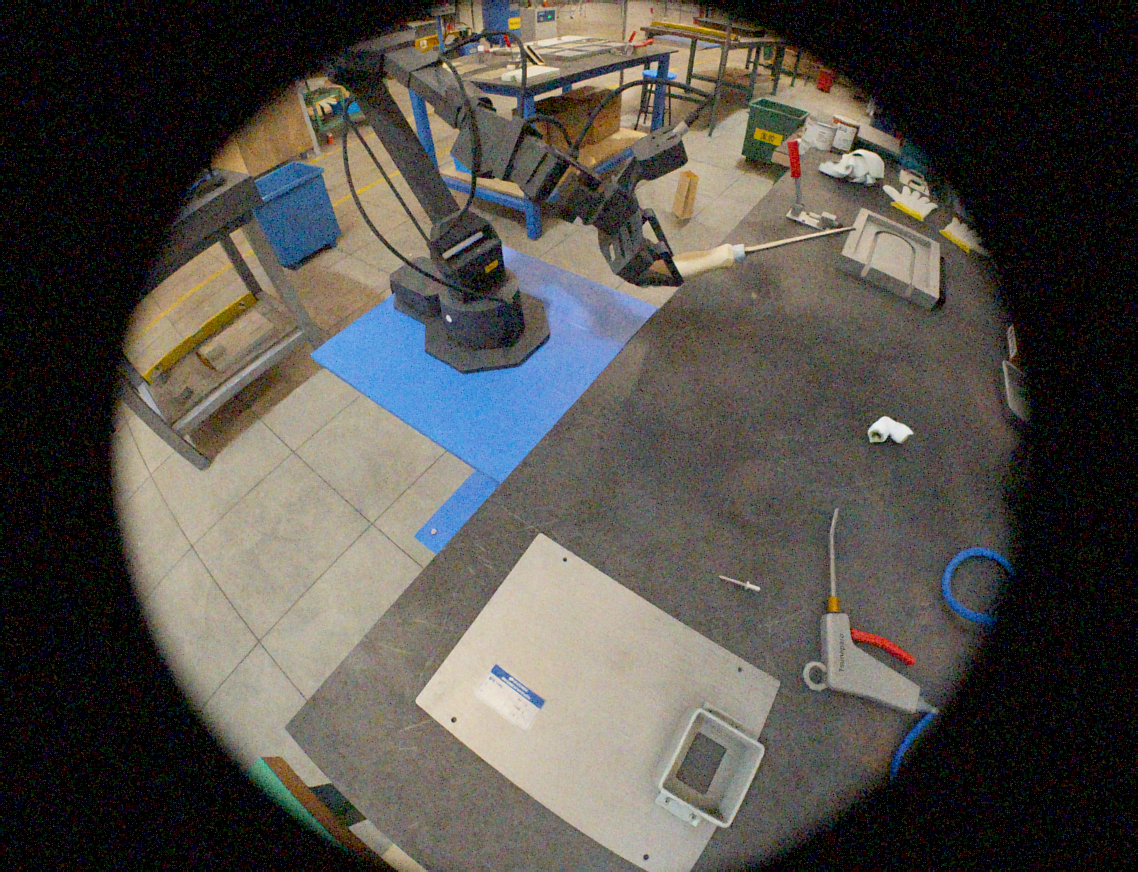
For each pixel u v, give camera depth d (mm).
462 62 1995
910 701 321
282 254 2047
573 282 741
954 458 494
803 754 321
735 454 497
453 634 382
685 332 620
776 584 409
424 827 291
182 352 1467
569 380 606
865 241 775
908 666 356
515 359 618
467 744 328
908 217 898
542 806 304
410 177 490
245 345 1448
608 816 298
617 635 380
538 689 354
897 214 901
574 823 295
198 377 1405
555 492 468
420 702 346
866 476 479
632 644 376
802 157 1072
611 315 689
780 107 2807
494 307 574
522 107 352
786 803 299
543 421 564
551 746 328
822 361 590
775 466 488
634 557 426
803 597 400
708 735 332
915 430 520
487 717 340
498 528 443
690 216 2463
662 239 495
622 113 3696
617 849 283
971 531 435
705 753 326
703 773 317
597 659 368
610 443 506
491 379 607
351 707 343
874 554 424
